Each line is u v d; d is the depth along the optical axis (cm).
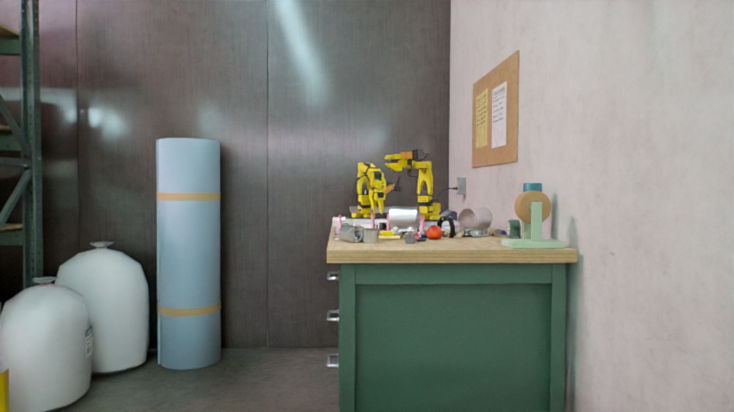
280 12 353.4
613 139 145.8
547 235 191.6
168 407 263.9
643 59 131.6
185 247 316.0
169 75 350.8
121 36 348.4
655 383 126.1
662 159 123.7
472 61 300.8
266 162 356.2
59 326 255.0
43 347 249.4
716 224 105.9
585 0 162.8
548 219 190.7
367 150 359.6
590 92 159.2
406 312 168.7
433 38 359.5
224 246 356.5
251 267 357.9
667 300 121.6
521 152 219.3
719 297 105.0
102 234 351.9
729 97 102.6
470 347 170.2
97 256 309.9
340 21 355.7
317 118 357.0
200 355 321.4
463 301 169.6
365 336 168.3
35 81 314.4
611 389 146.4
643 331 131.1
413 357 169.3
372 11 356.6
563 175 178.1
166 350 320.3
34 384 248.0
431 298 169.0
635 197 134.9
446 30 359.8
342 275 162.2
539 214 166.5
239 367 322.9
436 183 362.9
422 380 169.7
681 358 116.6
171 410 260.4
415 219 209.5
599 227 153.4
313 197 358.6
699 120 111.1
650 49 128.6
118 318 304.6
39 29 345.4
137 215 352.7
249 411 259.7
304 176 357.8
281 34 353.9
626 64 139.4
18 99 346.2
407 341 169.0
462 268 164.6
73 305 264.6
